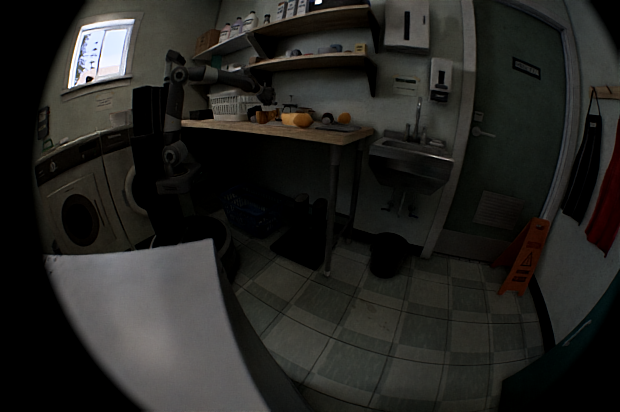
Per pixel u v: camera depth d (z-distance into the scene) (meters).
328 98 1.278
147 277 0.109
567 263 0.472
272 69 1.288
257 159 1.731
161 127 0.693
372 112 1.187
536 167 0.847
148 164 0.602
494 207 1.058
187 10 1.074
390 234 1.254
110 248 0.568
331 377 0.506
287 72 1.342
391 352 0.630
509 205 1.004
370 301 0.953
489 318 0.693
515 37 0.651
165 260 0.140
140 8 0.547
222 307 0.116
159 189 0.659
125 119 0.700
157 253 0.144
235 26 1.178
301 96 1.356
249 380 0.063
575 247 0.442
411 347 0.644
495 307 0.755
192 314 0.098
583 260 0.323
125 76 0.779
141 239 0.854
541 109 0.726
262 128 0.914
